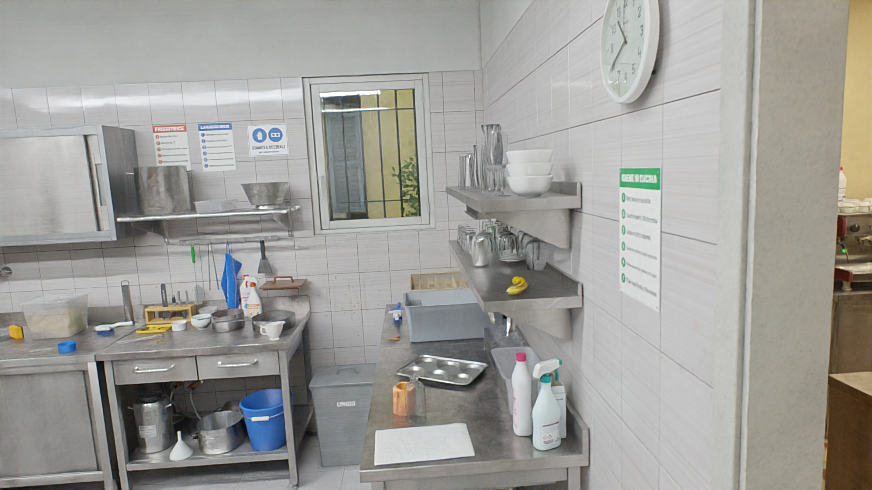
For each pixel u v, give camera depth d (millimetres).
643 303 1177
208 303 3467
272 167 3396
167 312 3376
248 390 3587
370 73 3350
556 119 1783
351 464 3211
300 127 3372
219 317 3058
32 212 3015
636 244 1197
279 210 3046
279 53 3304
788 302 800
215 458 2945
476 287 1775
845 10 745
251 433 2982
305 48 3308
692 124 941
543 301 1591
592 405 1572
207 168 3373
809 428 831
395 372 2341
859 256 3329
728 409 850
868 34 3488
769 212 779
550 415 1632
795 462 838
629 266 1242
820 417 829
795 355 813
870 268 3148
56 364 2802
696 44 914
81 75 3259
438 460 1618
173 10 3237
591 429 1594
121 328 3283
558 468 1647
